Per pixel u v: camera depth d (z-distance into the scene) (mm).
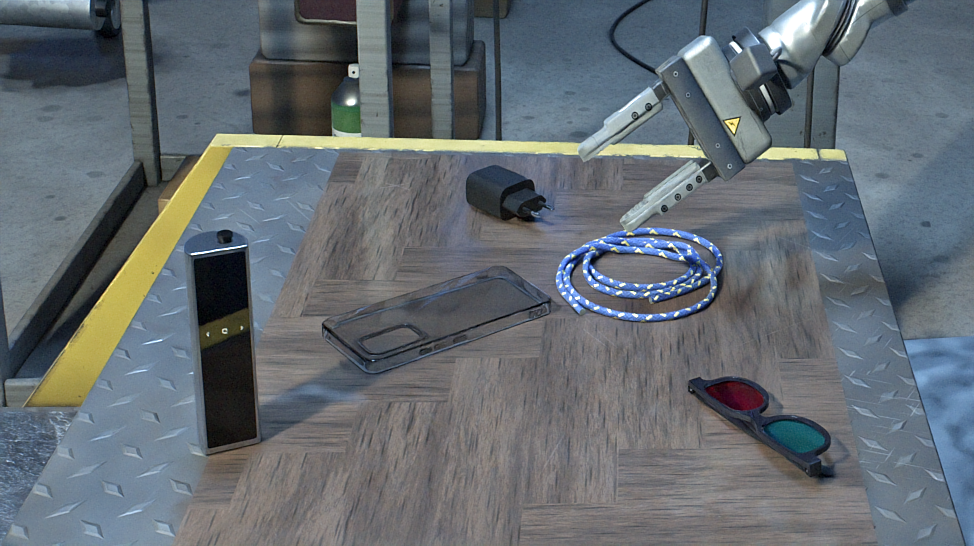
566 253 1365
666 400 1165
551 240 1385
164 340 1177
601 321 1263
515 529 1009
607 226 1421
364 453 1069
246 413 1055
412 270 1311
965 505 1414
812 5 1279
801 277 1366
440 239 1366
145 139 2217
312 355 1175
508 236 1384
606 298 1298
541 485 1055
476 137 2925
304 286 1269
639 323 1266
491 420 1119
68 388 1557
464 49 2878
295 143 1523
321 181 1452
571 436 1111
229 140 1515
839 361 1243
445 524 1007
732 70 1199
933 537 1045
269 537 978
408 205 1421
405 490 1035
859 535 1038
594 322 1260
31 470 1461
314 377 1148
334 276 1289
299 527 990
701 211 1468
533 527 1012
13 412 1542
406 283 1289
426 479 1048
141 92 2195
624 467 1083
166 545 964
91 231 2021
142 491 1010
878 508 1069
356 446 1075
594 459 1088
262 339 1189
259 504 1007
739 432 1136
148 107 2203
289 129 2862
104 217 2066
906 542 1037
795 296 1333
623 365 1205
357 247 1338
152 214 2162
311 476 1039
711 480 1078
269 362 1161
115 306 1538
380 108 1659
